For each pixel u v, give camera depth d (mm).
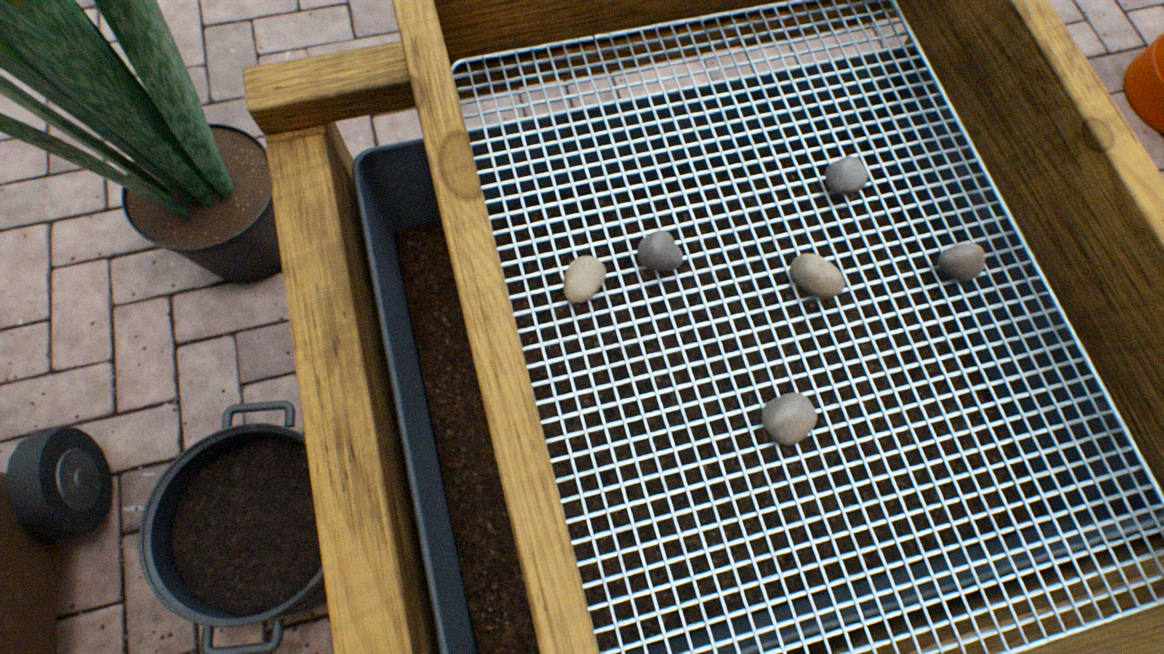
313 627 1050
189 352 1191
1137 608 371
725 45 535
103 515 1065
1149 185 371
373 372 462
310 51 1428
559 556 289
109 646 1027
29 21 669
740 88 601
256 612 917
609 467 384
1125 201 374
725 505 592
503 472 300
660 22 496
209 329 1207
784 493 595
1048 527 575
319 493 408
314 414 424
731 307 658
